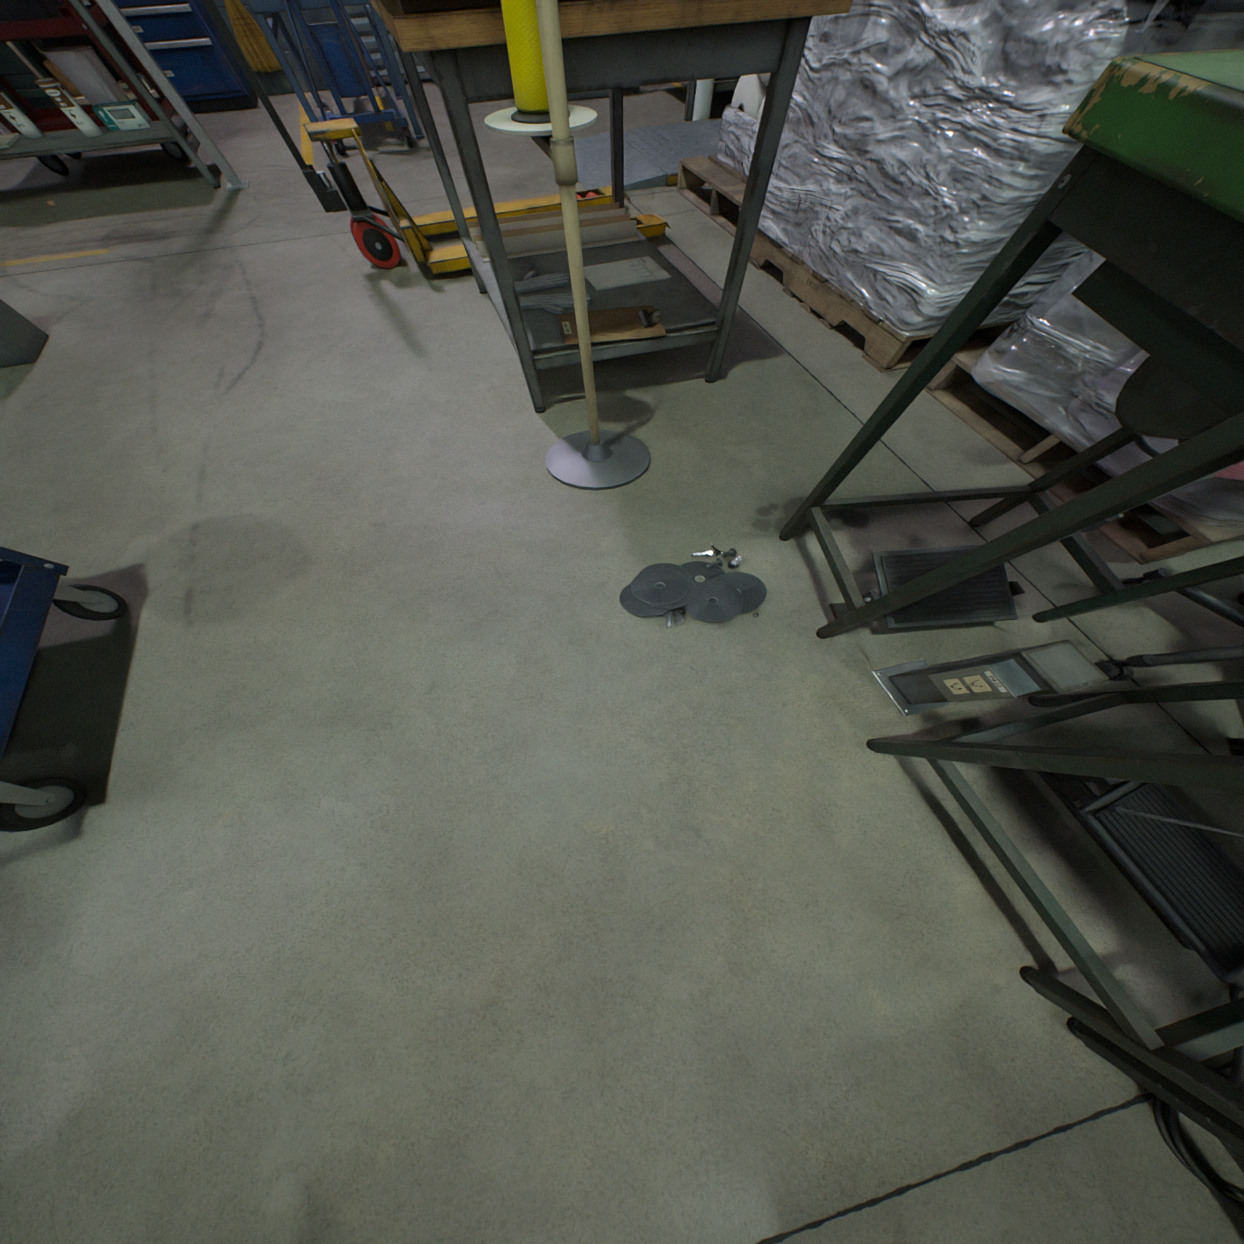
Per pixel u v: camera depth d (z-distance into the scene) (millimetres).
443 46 558
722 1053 574
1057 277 1104
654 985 610
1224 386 294
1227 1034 459
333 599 948
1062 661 537
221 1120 554
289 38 2658
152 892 681
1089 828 685
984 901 649
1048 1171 516
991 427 1151
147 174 2354
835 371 1316
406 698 831
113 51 1769
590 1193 517
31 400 1343
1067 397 1059
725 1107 549
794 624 890
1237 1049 546
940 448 1138
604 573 965
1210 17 693
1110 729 770
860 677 829
